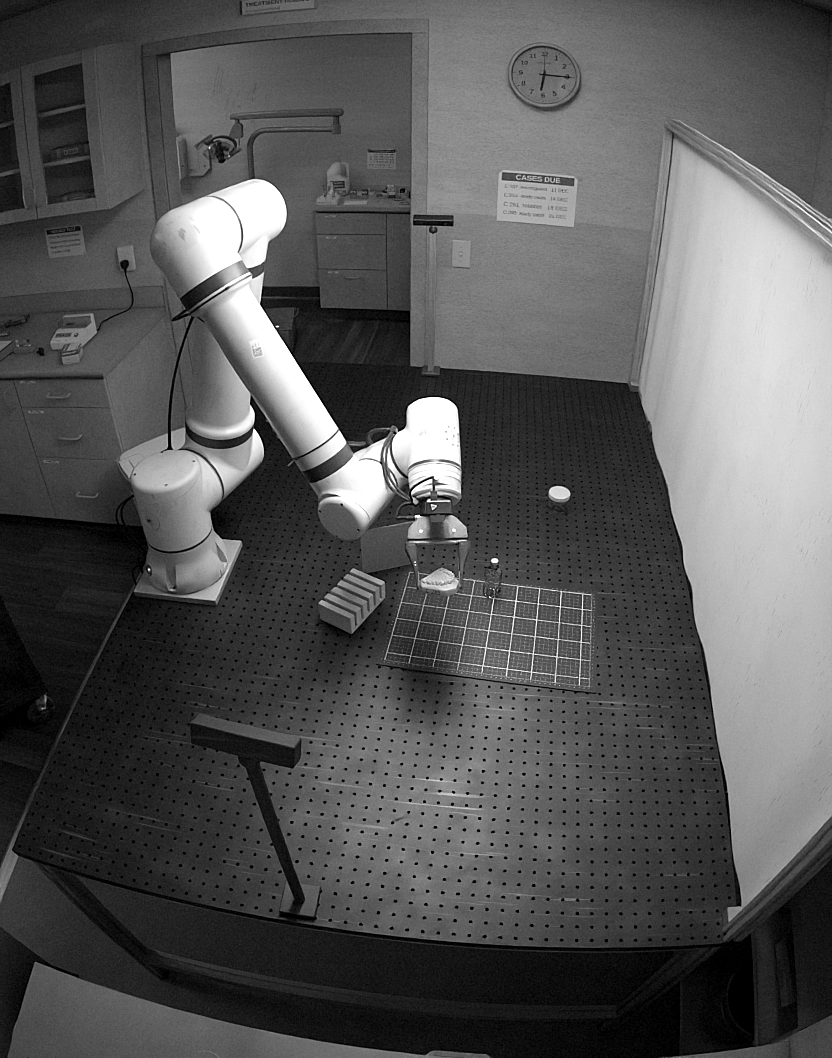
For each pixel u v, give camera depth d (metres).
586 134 2.340
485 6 2.058
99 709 1.377
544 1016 1.464
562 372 3.006
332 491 1.301
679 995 1.647
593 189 2.478
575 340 2.902
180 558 1.574
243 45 4.053
